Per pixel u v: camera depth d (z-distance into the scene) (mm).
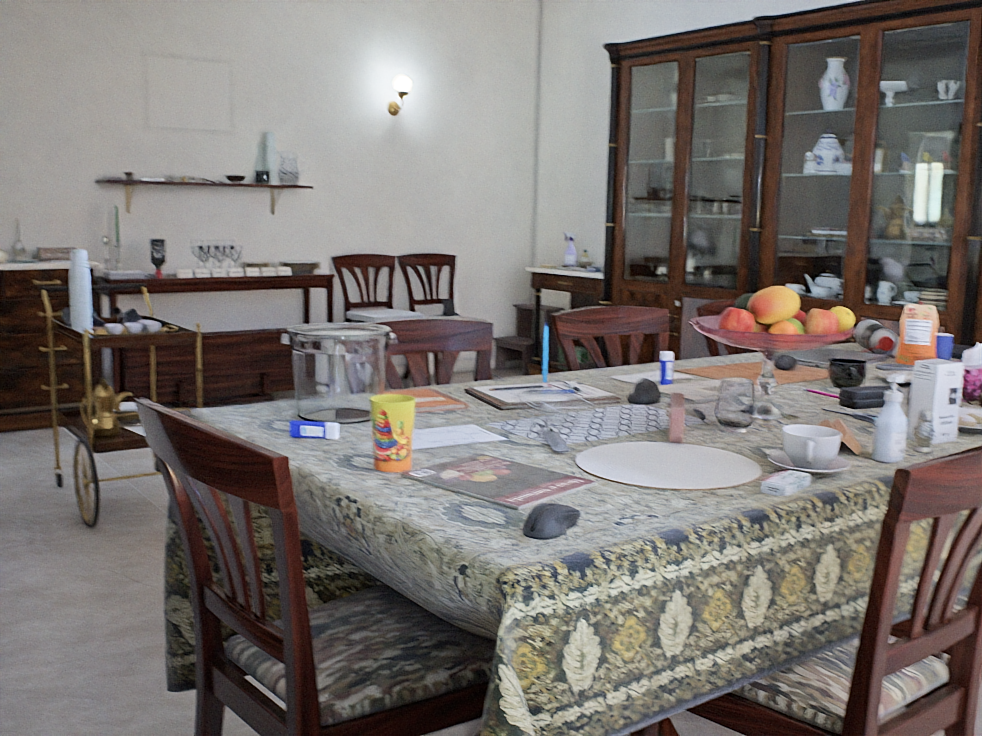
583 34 7096
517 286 7709
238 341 6118
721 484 1672
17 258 5456
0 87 5389
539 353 7214
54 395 4167
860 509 1656
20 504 3965
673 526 1437
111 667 2585
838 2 5385
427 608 1613
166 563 2224
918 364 2024
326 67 6514
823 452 1722
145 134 5889
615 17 6816
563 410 2291
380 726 1534
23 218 5555
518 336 7696
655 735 1762
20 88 5450
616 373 2834
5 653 2645
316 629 1733
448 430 2052
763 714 1571
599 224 7115
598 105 7026
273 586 2124
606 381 2698
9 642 2713
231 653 1703
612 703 1356
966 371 2485
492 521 1461
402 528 1433
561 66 7320
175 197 6049
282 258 6522
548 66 7442
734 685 1518
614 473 1730
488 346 2878
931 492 1317
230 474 1365
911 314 3105
